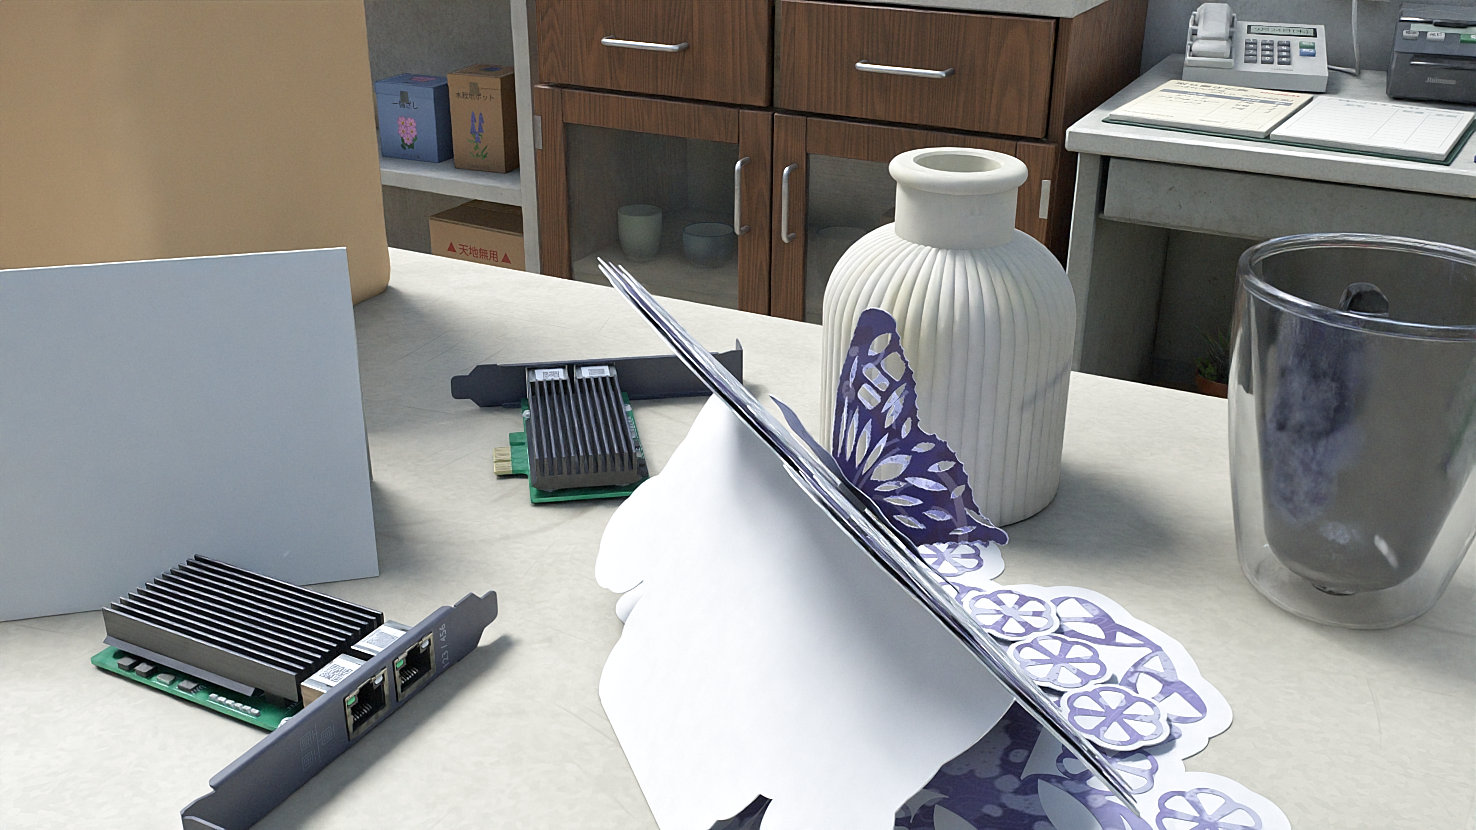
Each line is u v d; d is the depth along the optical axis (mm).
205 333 439
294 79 626
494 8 2661
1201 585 456
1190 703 396
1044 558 471
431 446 546
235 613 403
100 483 434
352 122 665
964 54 1810
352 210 677
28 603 431
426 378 608
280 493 447
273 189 626
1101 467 534
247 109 603
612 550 433
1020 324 462
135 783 362
